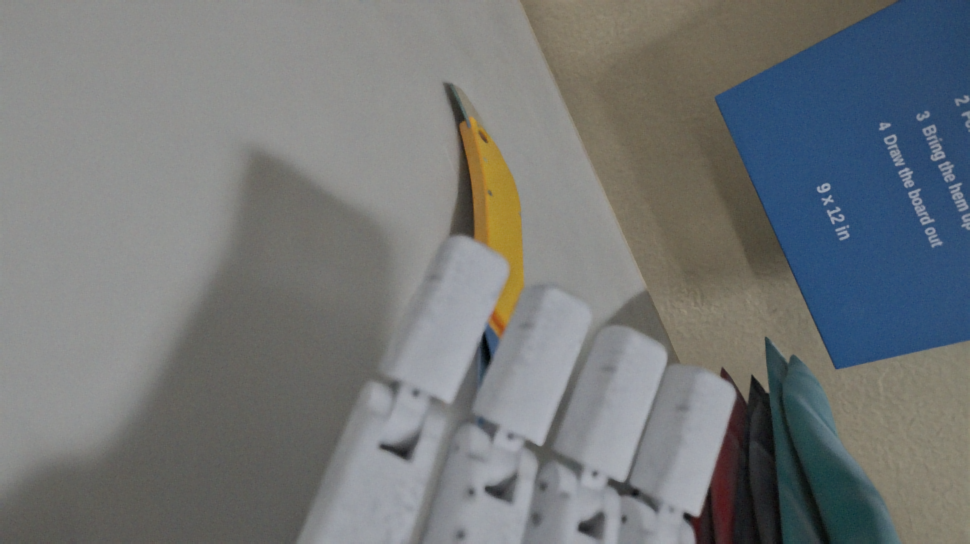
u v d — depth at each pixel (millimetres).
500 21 390
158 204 122
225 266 130
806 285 378
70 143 111
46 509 87
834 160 355
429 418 88
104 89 122
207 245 128
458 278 90
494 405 91
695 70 432
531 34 449
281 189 155
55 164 107
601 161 485
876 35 331
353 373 151
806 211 368
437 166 235
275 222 148
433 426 87
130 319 108
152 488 100
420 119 238
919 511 419
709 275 460
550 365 94
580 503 94
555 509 91
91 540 90
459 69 295
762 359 453
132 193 118
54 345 96
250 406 122
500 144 304
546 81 433
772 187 375
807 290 378
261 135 156
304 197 161
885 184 344
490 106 312
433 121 247
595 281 351
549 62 490
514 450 92
